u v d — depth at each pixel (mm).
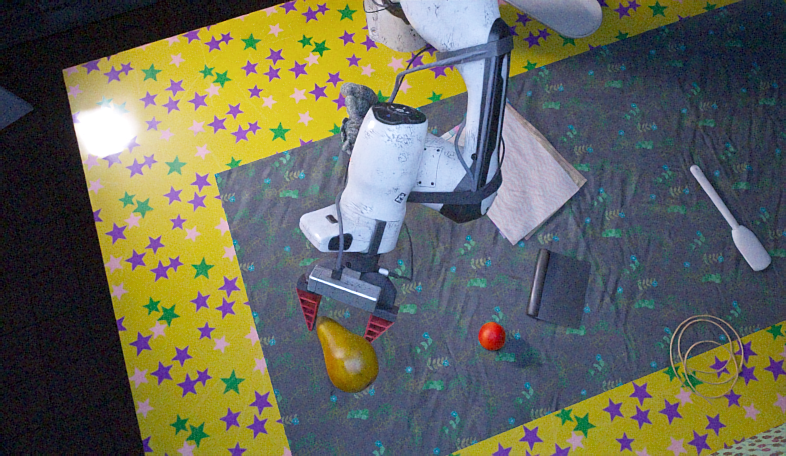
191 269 975
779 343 952
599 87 1078
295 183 1019
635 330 954
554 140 1047
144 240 988
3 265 1856
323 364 934
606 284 975
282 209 1005
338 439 902
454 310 960
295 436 903
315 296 651
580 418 916
